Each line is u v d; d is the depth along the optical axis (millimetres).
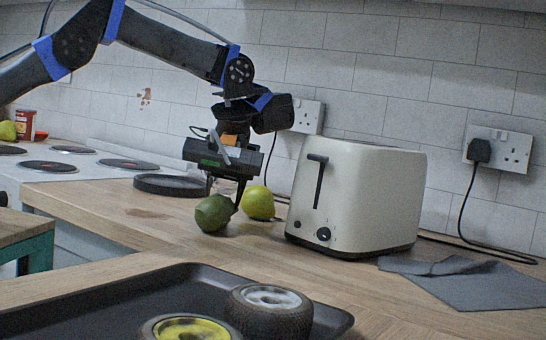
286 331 444
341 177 807
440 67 1148
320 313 548
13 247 686
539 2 950
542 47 1025
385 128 1225
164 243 784
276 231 950
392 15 1203
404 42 1191
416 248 978
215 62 775
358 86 1257
